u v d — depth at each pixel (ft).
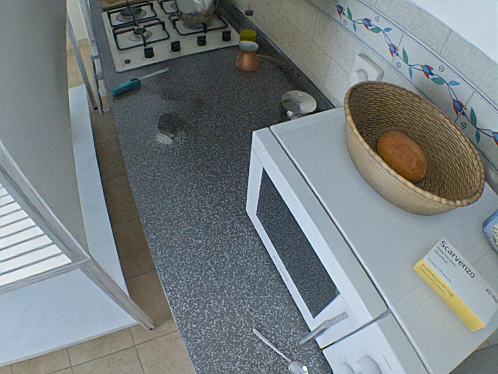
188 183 2.618
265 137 1.744
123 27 4.061
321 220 1.458
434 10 0.714
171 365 4.300
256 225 2.305
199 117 3.080
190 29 4.087
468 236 1.428
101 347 4.349
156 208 2.463
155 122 3.016
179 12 3.846
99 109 3.990
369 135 1.769
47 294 4.033
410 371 1.066
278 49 3.605
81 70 6.411
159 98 3.228
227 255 2.271
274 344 1.921
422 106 1.664
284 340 1.938
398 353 1.110
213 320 1.994
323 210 1.490
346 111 1.524
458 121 1.822
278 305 2.075
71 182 2.445
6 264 2.171
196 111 3.129
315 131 1.786
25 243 2.295
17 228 2.366
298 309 2.063
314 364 1.850
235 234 2.372
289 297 2.111
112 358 4.272
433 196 1.245
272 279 2.182
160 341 4.499
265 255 2.285
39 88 2.131
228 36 3.871
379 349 1.196
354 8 2.306
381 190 1.494
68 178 2.381
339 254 1.361
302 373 1.805
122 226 5.604
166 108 3.140
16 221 2.422
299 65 3.375
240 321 2.000
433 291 1.258
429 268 1.232
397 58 2.118
